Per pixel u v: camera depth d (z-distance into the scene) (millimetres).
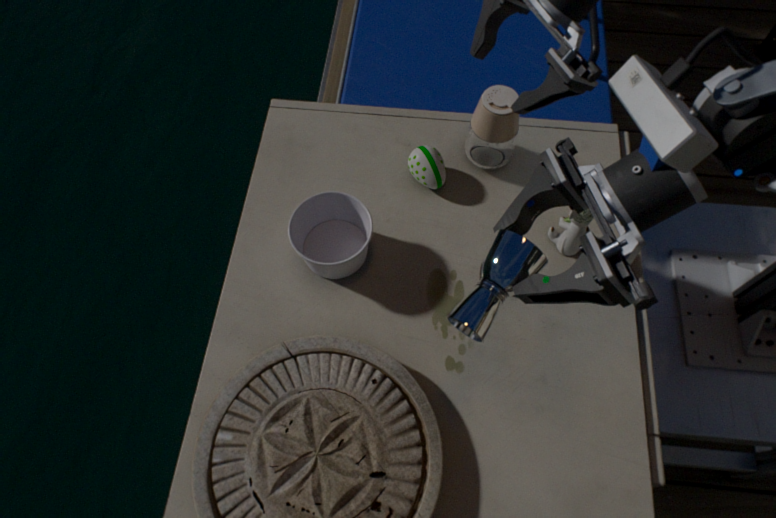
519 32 1003
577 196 456
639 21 1963
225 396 579
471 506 551
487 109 638
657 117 348
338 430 560
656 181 388
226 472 546
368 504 530
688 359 935
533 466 567
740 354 938
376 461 546
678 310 982
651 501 551
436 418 589
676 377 932
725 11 1979
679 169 344
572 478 561
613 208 410
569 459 569
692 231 1054
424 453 558
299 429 559
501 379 607
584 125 758
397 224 694
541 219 695
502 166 731
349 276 664
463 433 582
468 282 658
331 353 601
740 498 1280
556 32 561
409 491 535
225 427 564
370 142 751
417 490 537
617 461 568
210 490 543
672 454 1193
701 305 977
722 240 1045
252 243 685
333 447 552
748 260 1015
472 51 637
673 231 1055
